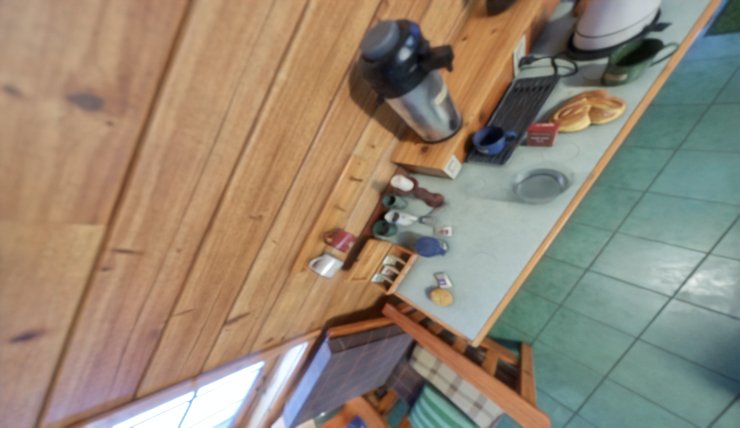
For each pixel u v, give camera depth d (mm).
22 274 305
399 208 816
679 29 502
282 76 410
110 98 285
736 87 981
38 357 359
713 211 949
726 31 1029
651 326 983
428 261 744
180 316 497
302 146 506
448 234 713
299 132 484
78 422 452
